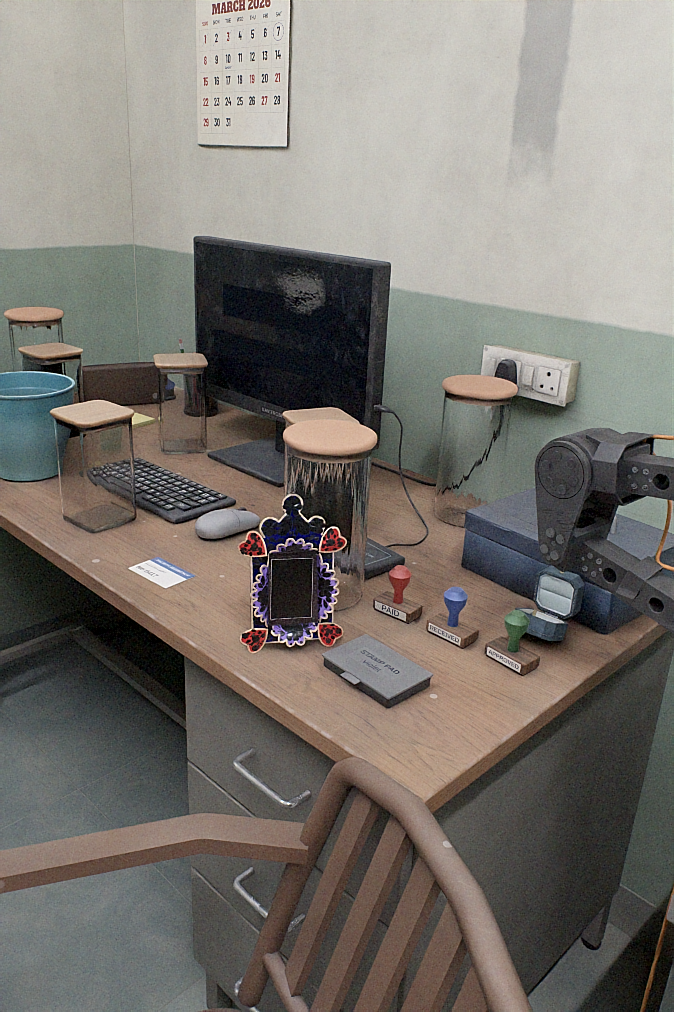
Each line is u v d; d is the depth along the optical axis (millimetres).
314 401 1505
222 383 1688
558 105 1268
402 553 1283
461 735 877
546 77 1270
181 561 1227
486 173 1383
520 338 1413
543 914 1228
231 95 1759
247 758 1018
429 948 675
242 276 1564
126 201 2117
